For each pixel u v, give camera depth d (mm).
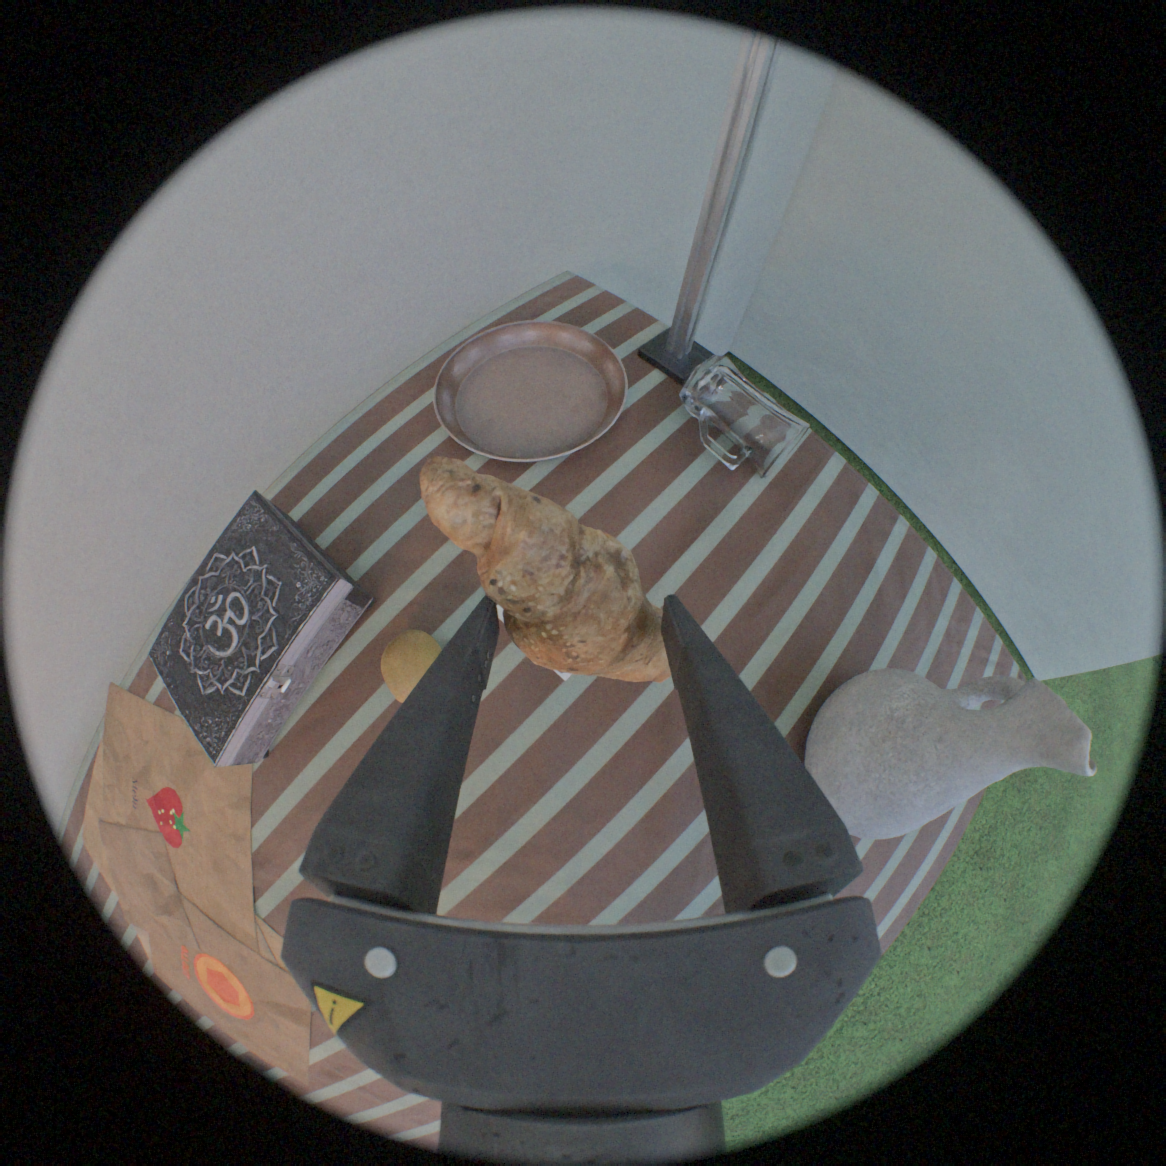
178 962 186
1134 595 500
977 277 504
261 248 205
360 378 408
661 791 284
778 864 69
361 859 68
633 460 357
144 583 309
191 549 351
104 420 178
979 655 319
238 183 141
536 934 56
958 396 778
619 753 291
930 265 584
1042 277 356
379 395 373
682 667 145
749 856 75
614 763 289
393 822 78
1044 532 754
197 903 218
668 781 286
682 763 290
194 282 177
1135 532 441
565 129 291
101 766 243
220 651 232
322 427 414
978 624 328
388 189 245
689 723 133
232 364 265
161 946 187
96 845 210
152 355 188
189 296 182
